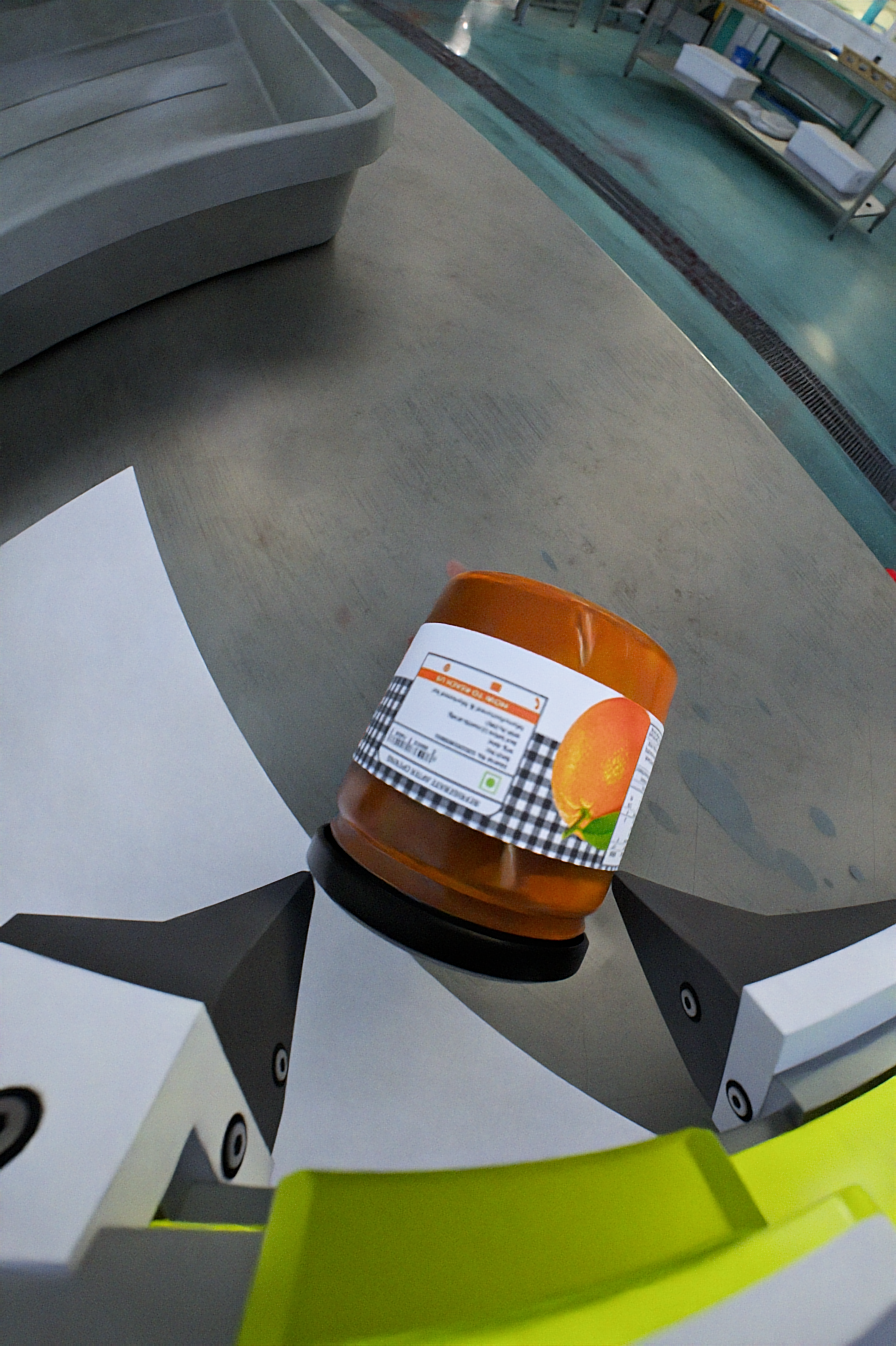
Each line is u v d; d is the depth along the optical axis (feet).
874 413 6.136
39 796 0.209
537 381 0.692
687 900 0.266
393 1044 0.246
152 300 0.505
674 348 0.836
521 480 0.608
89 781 0.250
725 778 0.513
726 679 0.578
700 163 8.195
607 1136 0.236
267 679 0.391
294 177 0.470
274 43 0.748
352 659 0.436
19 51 0.510
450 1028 0.276
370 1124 0.179
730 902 0.437
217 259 0.526
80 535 0.349
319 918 0.296
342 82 0.597
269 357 0.548
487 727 0.276
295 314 0.592
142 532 0.390
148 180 0.329
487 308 0.725
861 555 0.768
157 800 0.281
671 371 0.805
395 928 0.194
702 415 0.781
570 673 0.307
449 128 0.959
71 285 0.356
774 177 9.334
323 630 0.437
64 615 0.307
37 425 0.360
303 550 0.465
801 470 0.809
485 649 0.309
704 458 0.739
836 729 0.595
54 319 0.367
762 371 5.591
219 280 0.565
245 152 0.397
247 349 0.540
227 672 0.375
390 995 0.277
